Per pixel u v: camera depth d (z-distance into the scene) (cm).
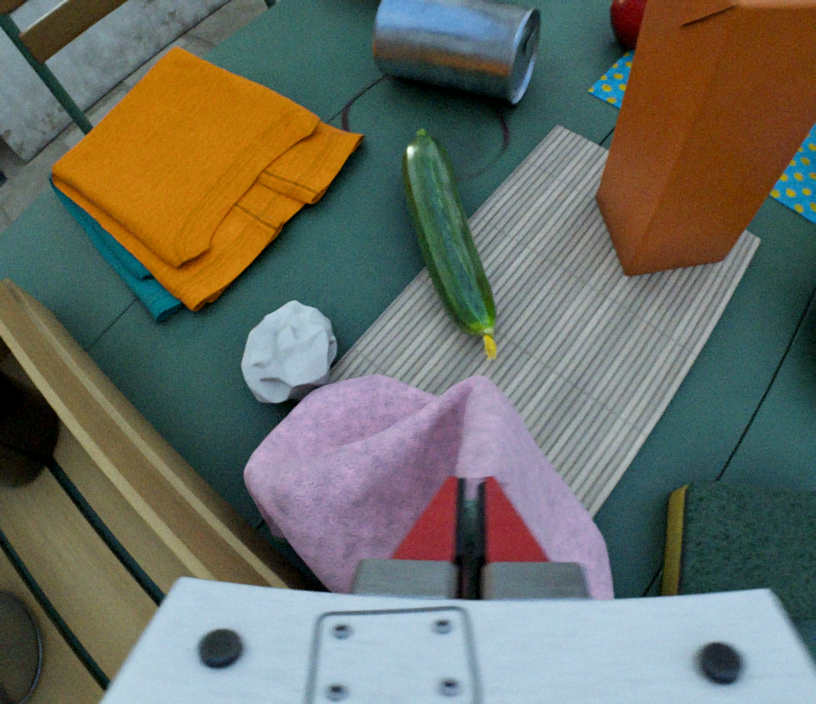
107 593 28.0
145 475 21.5
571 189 35.9
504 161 37.9
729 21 16.1
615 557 26.5
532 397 30.3
